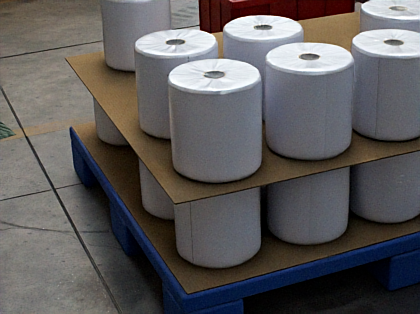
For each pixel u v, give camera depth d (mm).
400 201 2071
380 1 2288
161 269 1982
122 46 2427
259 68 2061
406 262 2086
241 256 1952
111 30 2422
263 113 2112
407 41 1995
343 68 1859
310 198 1967
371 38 2016
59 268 2251
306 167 1907
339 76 1857
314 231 2005
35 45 3864
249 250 1961
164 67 1963
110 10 2395
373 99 1973
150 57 1967
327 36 2696
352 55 1996
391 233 2066
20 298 2134
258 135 1857
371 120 1998
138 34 2406
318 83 1844
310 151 1916
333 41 2653
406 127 1987
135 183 2333
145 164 1945
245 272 1941
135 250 2284
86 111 3171
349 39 2667
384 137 2001
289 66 1861
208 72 1855
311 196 1964
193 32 2089
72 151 2718
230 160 1825
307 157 1924
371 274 2174
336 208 2001
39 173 2739
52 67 3600
